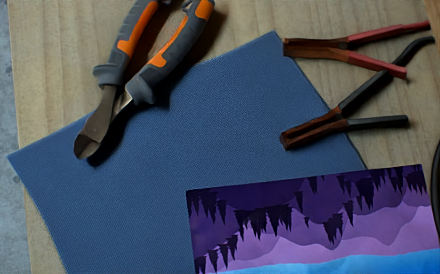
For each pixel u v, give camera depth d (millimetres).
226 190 798
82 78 834
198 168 805
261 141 818
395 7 879
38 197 787
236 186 800
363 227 791
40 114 818
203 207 791
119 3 866
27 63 837
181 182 799
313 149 817
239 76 841
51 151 804
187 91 832
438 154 815
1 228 1705
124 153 807
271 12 870
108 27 855
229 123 823
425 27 872
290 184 803
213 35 857
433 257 784
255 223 788
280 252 779
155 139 814
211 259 774
